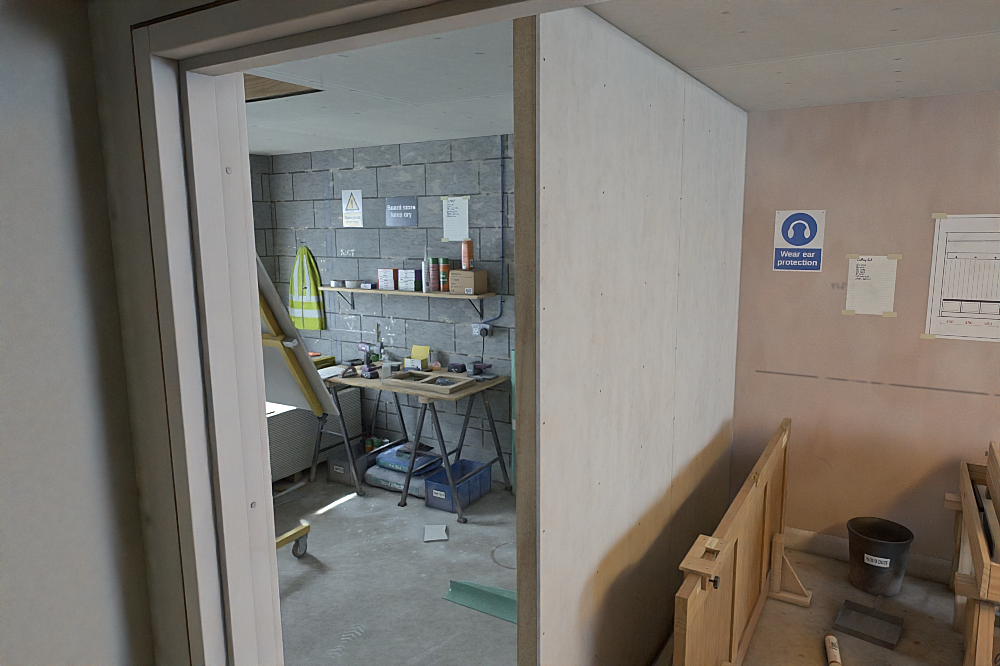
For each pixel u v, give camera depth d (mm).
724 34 2051
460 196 4590
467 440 4862
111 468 768
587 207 1868
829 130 3376
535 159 1618
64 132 699
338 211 5198
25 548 697
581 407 1938
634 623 2525
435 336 4878
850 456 3543
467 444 4867
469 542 3873
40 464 703
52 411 709
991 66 2532
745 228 3653
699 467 3223
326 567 3610
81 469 739
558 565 1882
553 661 1902
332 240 5276
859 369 3461
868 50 2268
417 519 4180
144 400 760
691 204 2762
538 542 1773
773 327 3651
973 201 3112
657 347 2513
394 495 4552
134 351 757
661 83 2326
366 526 4092
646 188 2275
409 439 5156
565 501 1890
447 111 3418
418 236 4827
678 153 2556
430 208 4735
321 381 2956
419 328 4944
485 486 4541
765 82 2782
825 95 3093
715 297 3242
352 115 3511
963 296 3183
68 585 737
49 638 724
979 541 2405
